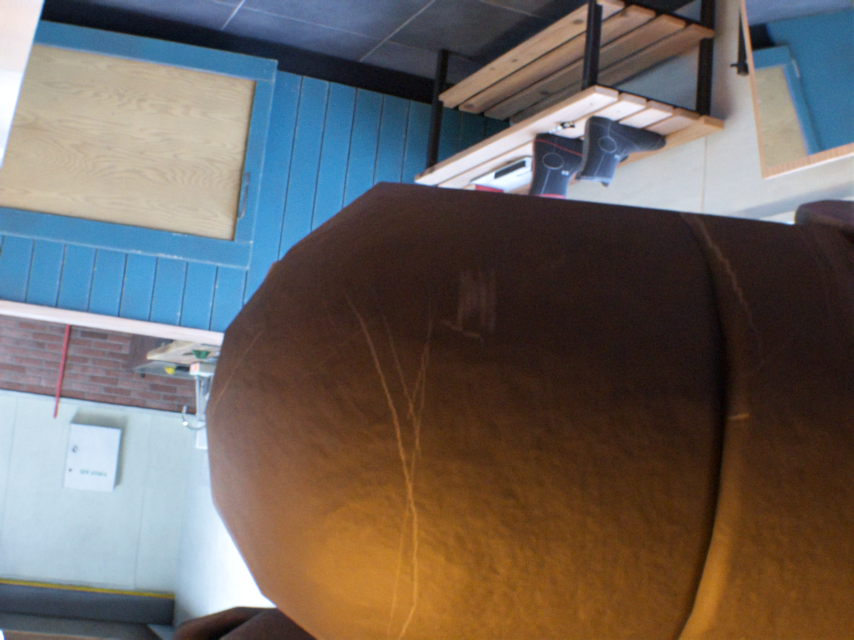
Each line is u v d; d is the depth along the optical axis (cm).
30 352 815.3
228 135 376.1
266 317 5.1
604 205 5.3
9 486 816.8
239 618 7.8
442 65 389.5
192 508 835.0
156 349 649.6
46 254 362.9
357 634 5.0
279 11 370.3
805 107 254.8
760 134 270.2
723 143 307.3
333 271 5.0
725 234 5.3
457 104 390.3
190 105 373.1
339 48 399.5
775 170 266.4
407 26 373.4
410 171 414.5
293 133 398.2
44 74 359.6
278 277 5.2
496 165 361.5
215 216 372.8
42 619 819.6
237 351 5.2
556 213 5.2
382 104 412.3
